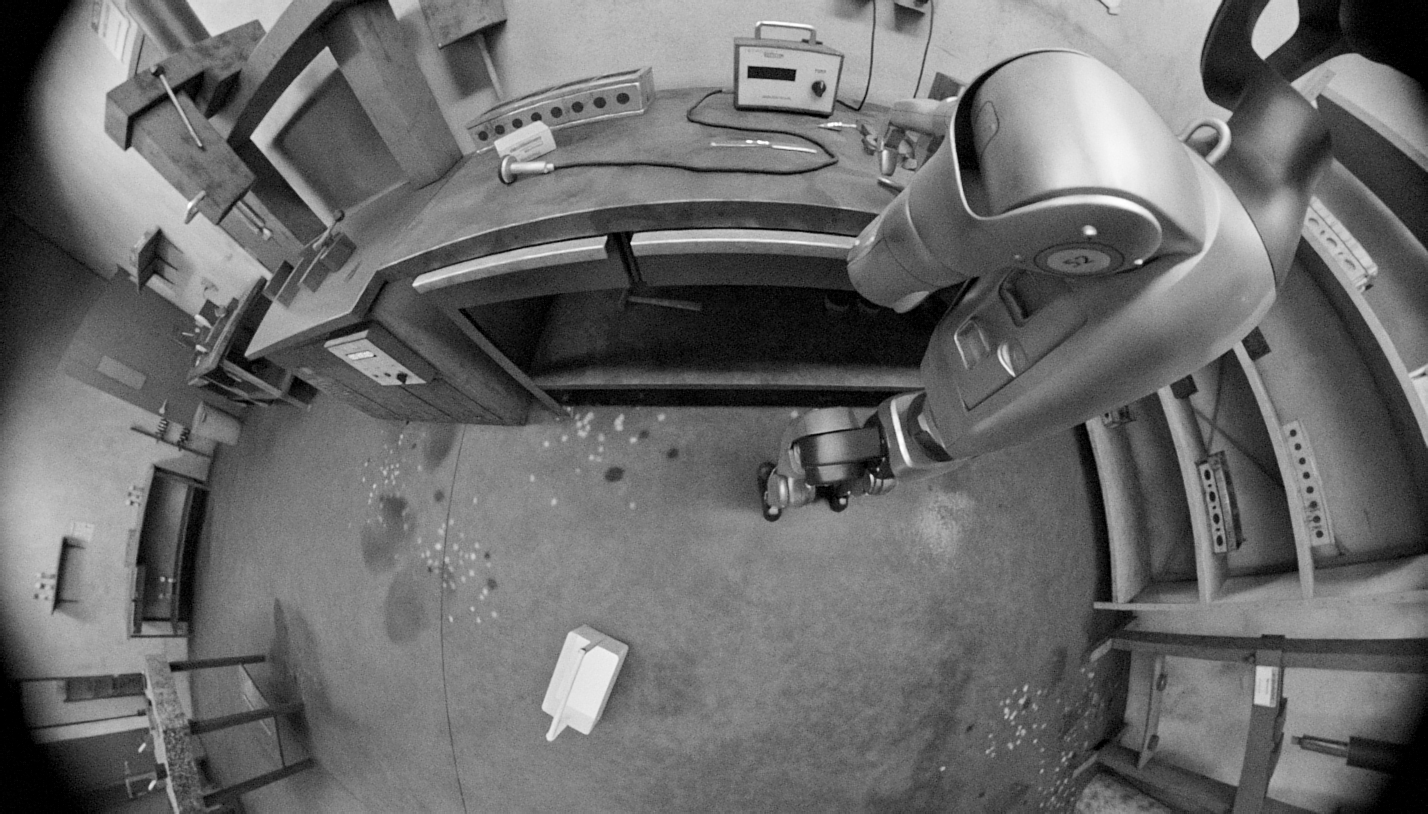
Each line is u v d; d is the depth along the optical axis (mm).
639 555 984
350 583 806
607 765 645
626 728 722
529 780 566
